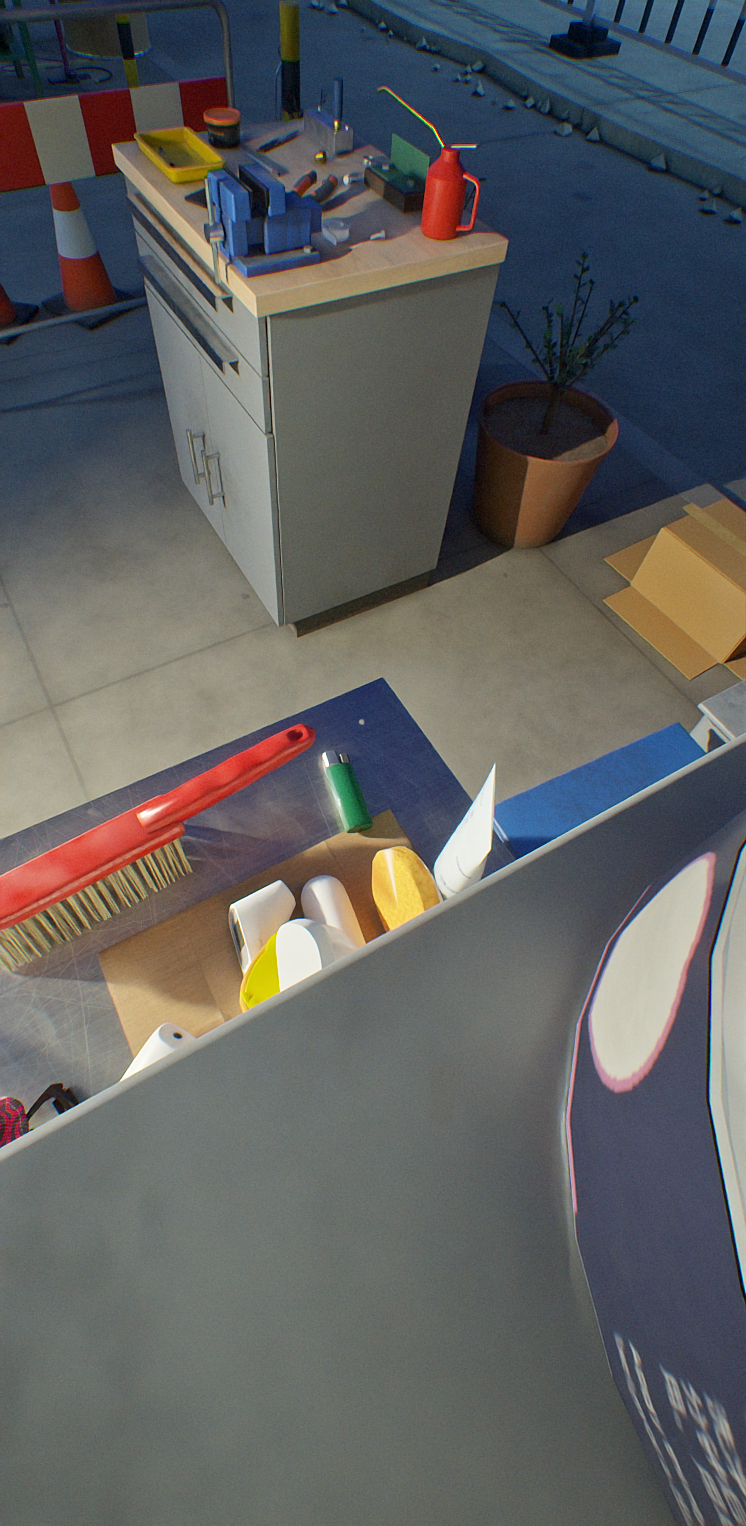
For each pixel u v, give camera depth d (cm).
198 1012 46.5
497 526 201.2
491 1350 7.7
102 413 234.0
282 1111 8.9
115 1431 7.2
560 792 94.2
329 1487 7.1
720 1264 5.3
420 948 10.1
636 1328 6.7
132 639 180.2
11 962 48.1
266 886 51.5
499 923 10.4
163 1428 7.3
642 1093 6.9
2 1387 7.4
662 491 224.4
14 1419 7.2
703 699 177.9
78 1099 43.7
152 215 130.0
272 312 108.9
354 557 167.5
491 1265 8.1
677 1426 6.1
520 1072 9.3
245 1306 7.8
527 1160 8.7
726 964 6.1
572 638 187.4
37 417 231.1
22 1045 45.2
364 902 51.2
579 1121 8.3
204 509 193.7
